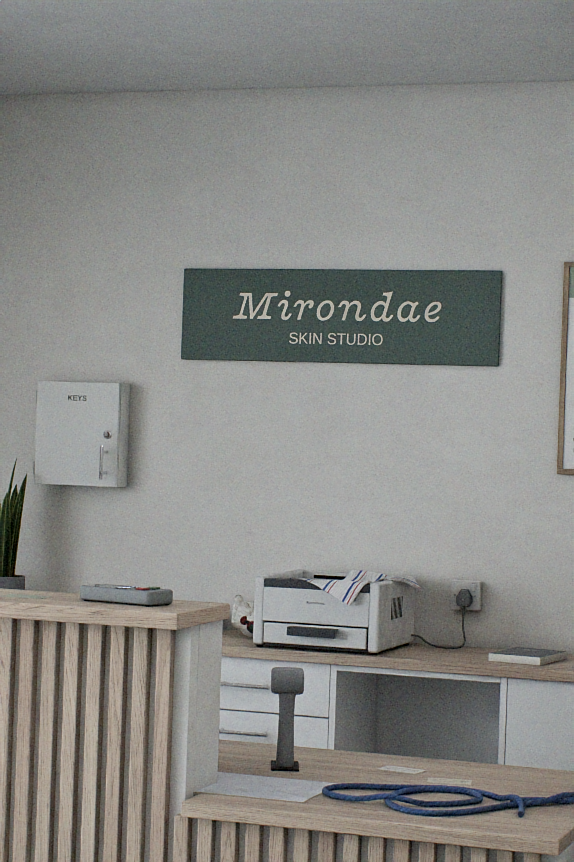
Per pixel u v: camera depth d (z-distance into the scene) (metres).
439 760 4.165
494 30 5.132
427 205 5.952
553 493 5.815
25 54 5.695
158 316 6.232
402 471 5.966
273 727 5.639
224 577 6.147
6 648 3.762
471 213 5.907
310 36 5.293
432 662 5.469
